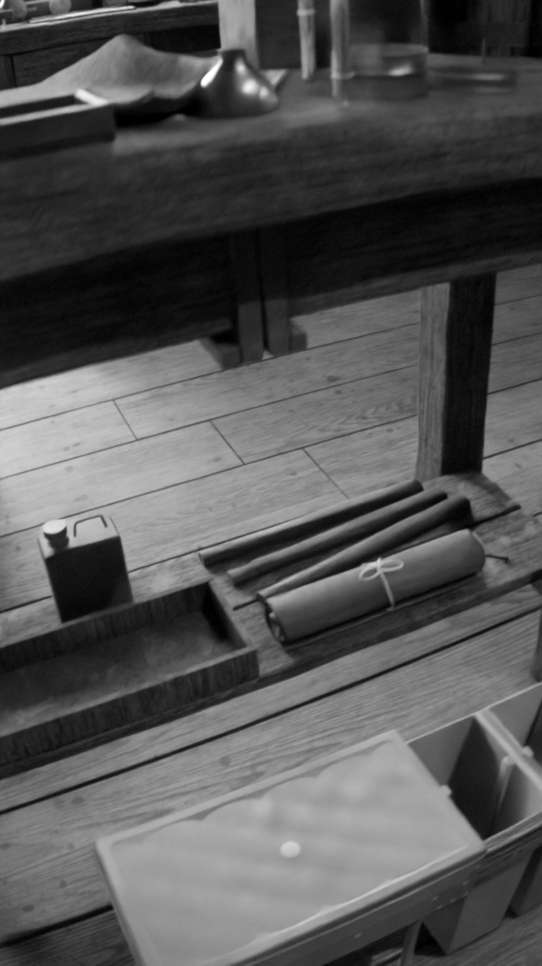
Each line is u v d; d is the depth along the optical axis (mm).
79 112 559
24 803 1124
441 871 712
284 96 699
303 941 667
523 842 766
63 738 938
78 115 559
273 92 630
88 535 1061
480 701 1226
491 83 679
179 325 678
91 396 2081
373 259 719
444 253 746
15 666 1038
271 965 664
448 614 1108
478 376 1277
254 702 1257
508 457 1750
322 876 712
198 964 641
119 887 699
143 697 956
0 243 531
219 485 1730
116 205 551
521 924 930
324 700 1251
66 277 619
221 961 642
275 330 709
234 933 665
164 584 1172
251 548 1210
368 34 850
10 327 620
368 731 1197
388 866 720
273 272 681
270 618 1077
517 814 842
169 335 678
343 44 596
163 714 984
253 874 715
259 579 1169
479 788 902
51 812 1108
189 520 1639
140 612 1077
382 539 1189
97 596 1089
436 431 1327
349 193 616
